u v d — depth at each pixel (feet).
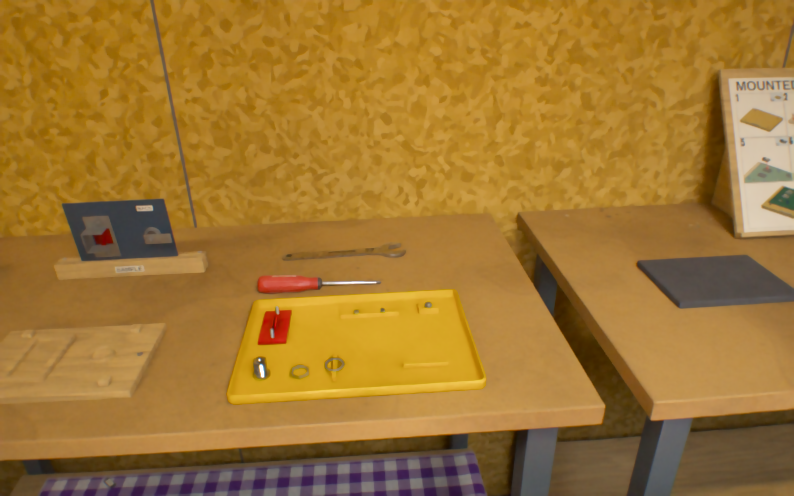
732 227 3.538
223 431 2.059
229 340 2.574
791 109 3.435
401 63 3.406
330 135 3.578
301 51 3.340
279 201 3.757
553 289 3.909
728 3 3.363
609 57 3.467
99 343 2.513
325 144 3.602
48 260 3.381
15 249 3.537
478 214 3.844
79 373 2.320
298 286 2.910
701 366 2.311
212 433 2.058
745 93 3.430
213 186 3.682
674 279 2.890
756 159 3.401
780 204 3.387
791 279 2.928
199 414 2.137
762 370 2.273
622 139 3.712
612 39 3.419
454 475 4.272
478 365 2.310
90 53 3.272
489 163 3.729
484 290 2.918
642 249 3.295
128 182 3.637
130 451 2.074
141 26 3.225
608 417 4.835
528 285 2.952
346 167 3.680
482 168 3.741
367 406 2.152
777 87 3.442
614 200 3.909
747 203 3.379
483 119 3.593
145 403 2.201
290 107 3.483
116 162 3.573
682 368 2.303
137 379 2.297
